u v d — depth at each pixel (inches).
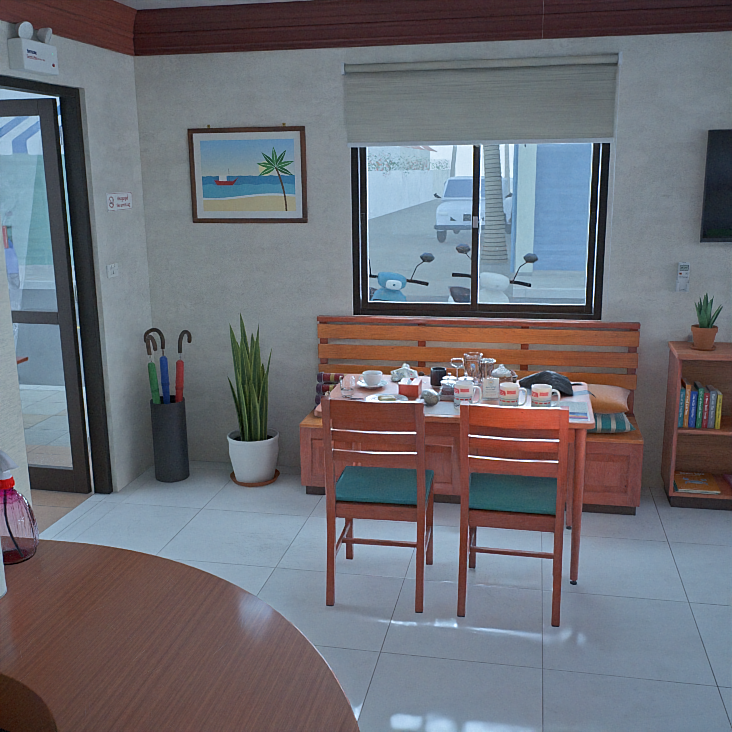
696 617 134.44
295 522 172.68
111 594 53.33
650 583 145.56
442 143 180.24
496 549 142.06
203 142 191.43
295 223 191.69
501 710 112.03
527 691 116.02
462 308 189.86
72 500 185.79
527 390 156.90
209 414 206.79
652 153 173.36
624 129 173.40
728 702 113.08
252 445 189.27
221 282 198.45
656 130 172.23
